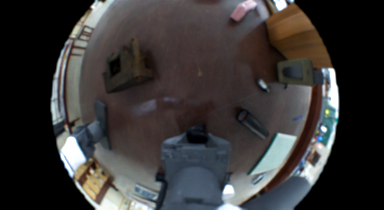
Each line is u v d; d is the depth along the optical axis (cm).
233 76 17.4
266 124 20.3
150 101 18.0
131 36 14.2
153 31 14.5
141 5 11.1
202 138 16.3
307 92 18.7
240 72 17.2
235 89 18.0
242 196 34.3
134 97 17.7
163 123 19.2
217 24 14.5
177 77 17.2
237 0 11.5
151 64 16.3
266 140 21.7
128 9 10.7
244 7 8.4
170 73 16.9
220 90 18.0
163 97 17.9
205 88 17.8
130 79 11.9
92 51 12.8
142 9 11.8
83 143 7.5
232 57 16.5
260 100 18.7
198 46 15.9
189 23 14.4
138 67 11.6
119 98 17.5
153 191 27.7
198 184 5.7
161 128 19.4
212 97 18.2
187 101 18.3
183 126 19.4
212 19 14.2
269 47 15.5
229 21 14.2
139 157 21.6
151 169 22.8
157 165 22.3
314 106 40.0
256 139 21.2
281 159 25.6
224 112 19.0
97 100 16.6
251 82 17.7
